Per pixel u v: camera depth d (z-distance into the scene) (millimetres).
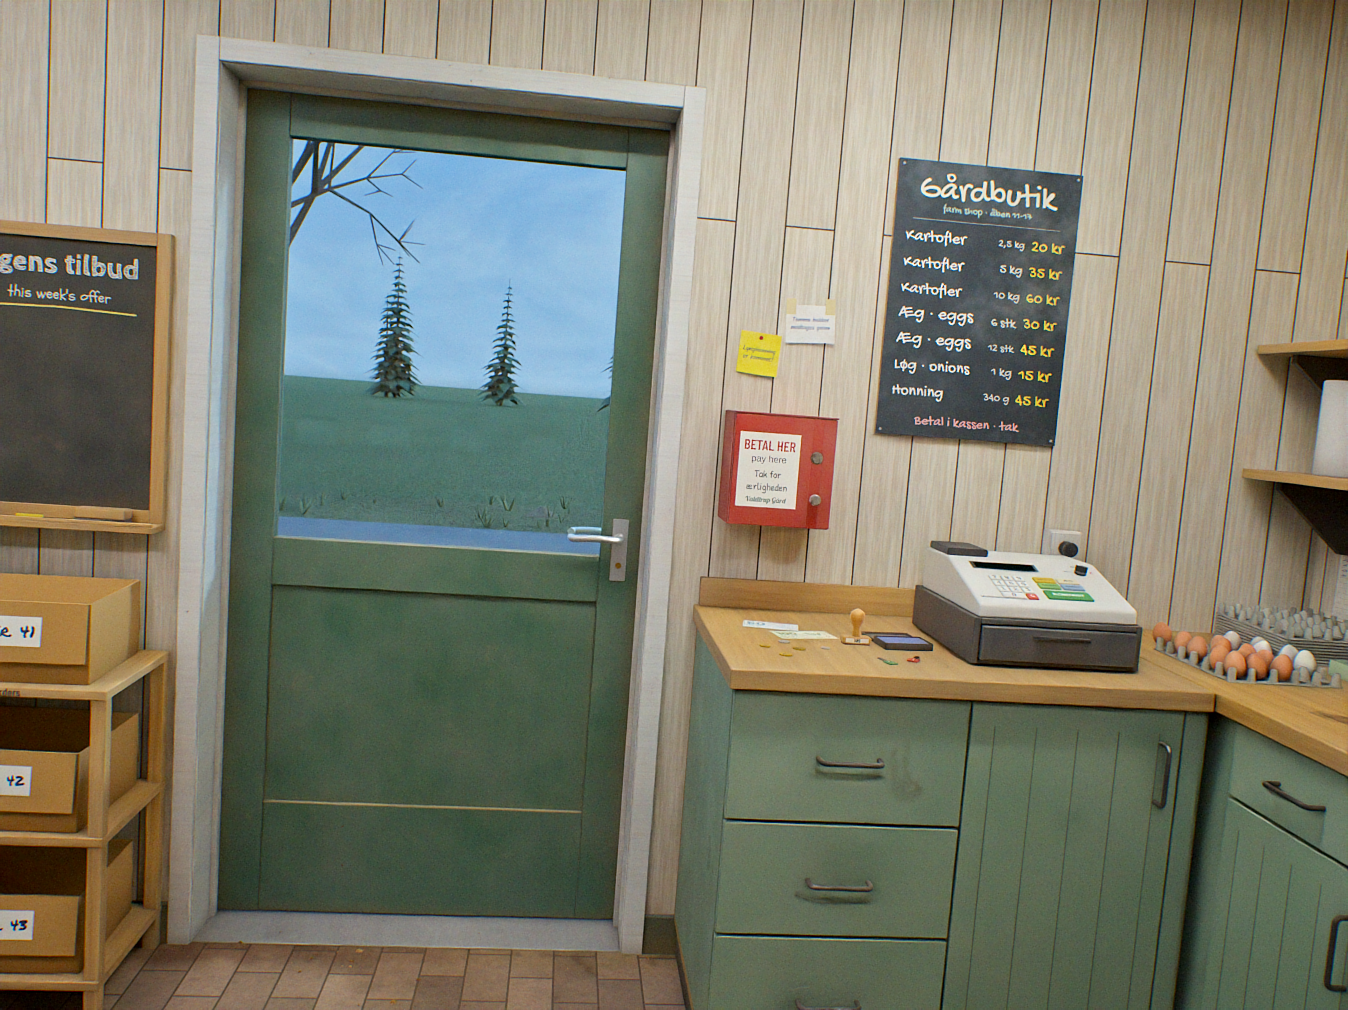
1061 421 2738
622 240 2740
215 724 2732
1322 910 1858
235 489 2709
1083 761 2165
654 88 2550
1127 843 2192
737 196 2605
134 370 2496
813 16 2580
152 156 2470
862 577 2728
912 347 2667
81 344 2479
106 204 2470
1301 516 2714
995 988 2196
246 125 2627
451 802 2853
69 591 2504
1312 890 1885
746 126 2590
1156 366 2747
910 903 2160
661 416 2628
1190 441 2776
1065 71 2651
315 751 2805
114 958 2377
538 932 2825
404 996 2493
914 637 2411
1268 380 2780
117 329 2483
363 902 2846
